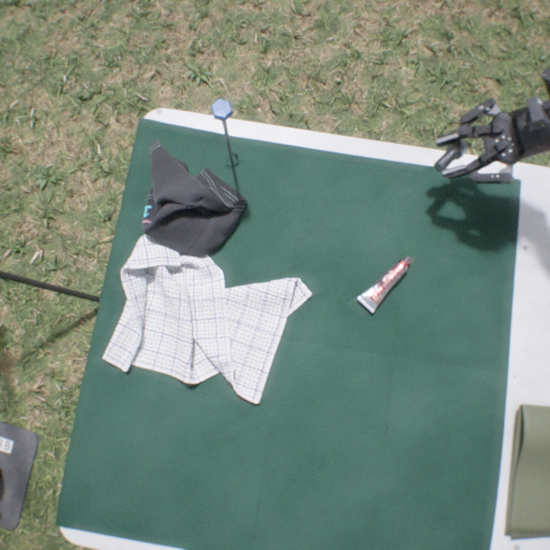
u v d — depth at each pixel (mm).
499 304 957
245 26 1880
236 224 978
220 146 1005
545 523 881
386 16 1896
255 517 884
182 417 912
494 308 955
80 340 1666
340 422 914
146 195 985
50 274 1704
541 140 801
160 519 880
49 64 1843
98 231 1719
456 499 893
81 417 907
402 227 981
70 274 1705
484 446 910
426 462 904
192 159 1000
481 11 1909
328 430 911
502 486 899
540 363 939
